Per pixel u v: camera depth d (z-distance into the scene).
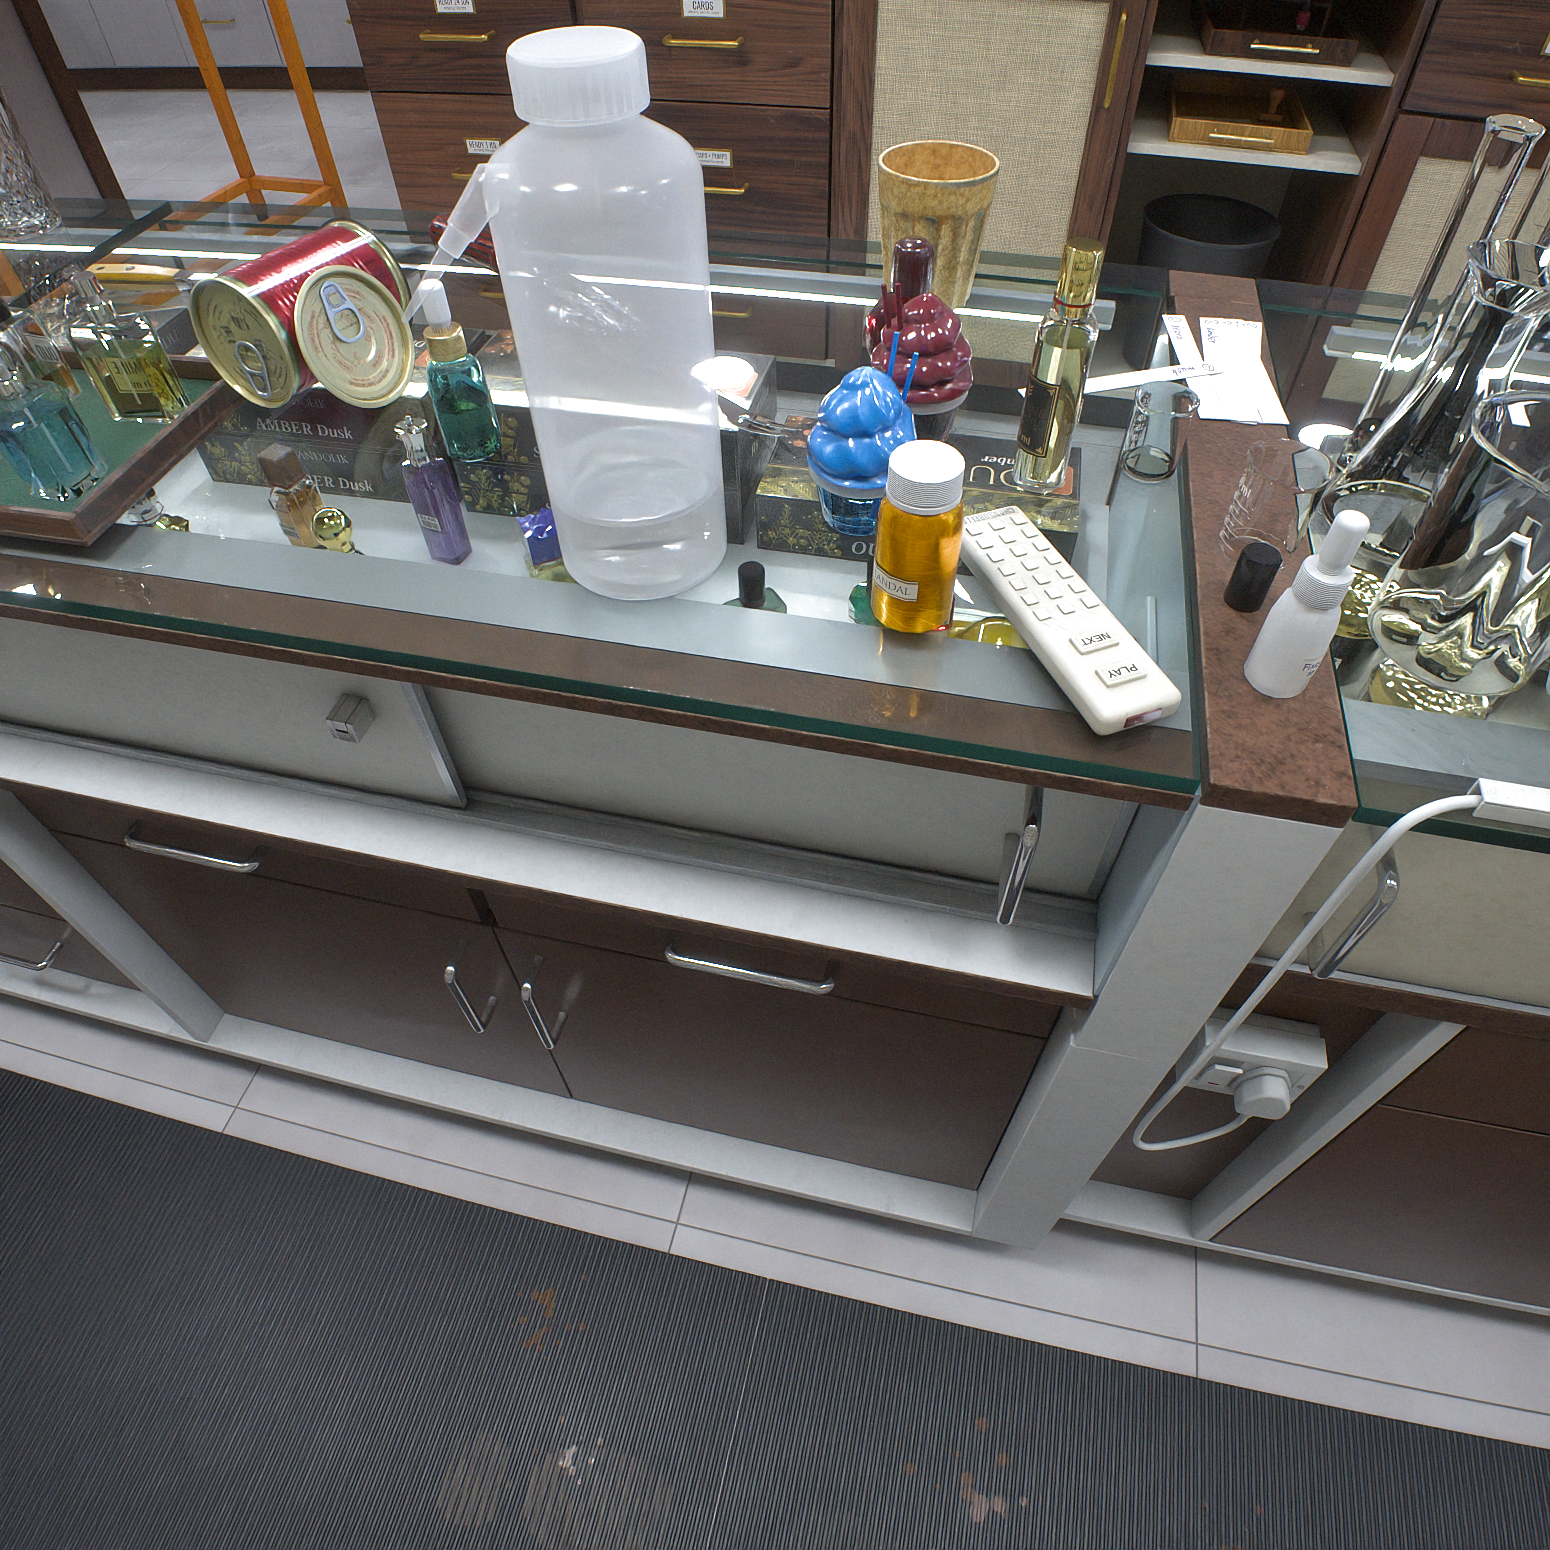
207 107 4.025
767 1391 1.030
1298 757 0.455
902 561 0.475
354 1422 1.013
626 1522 0.956
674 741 0.628
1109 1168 1.025
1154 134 1.795
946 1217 1.040
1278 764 0.452
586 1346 1.060
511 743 0.671
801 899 0.664
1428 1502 0.946
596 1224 1.147
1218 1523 0.943
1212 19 1.795
